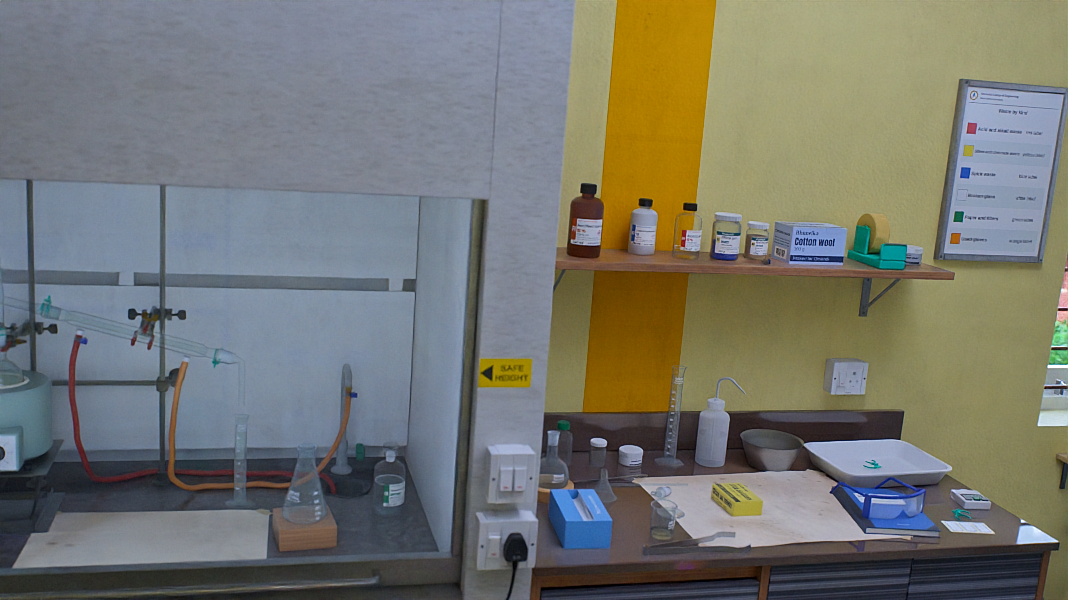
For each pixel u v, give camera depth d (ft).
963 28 9.069
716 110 8.683
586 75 8.360
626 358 8.944
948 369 9.758
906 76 9.034
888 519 7.824
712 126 8.703
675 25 8.443
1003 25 9.156
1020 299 9.790
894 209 9.273
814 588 7.404
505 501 5.916
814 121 8.914
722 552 7.186
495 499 5.899
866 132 9.052
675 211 8.774
